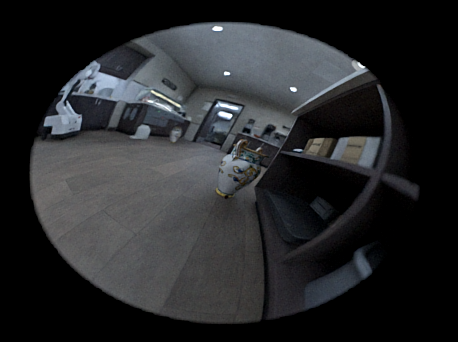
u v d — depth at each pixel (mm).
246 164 565
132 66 613
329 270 107
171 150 1446
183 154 1442
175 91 2334
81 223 124
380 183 71
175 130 2007
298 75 1022
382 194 74
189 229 352
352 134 341
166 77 1570
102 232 160
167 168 820
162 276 126
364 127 212
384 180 60
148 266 141
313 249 138
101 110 952
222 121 6283
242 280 170
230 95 2903
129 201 351
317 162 314
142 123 1667
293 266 160
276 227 349
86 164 371
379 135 156
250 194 875
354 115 202
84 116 673
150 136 2141
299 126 575
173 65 1282
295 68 828
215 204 582
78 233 85
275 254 210
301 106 437
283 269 151
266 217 405
